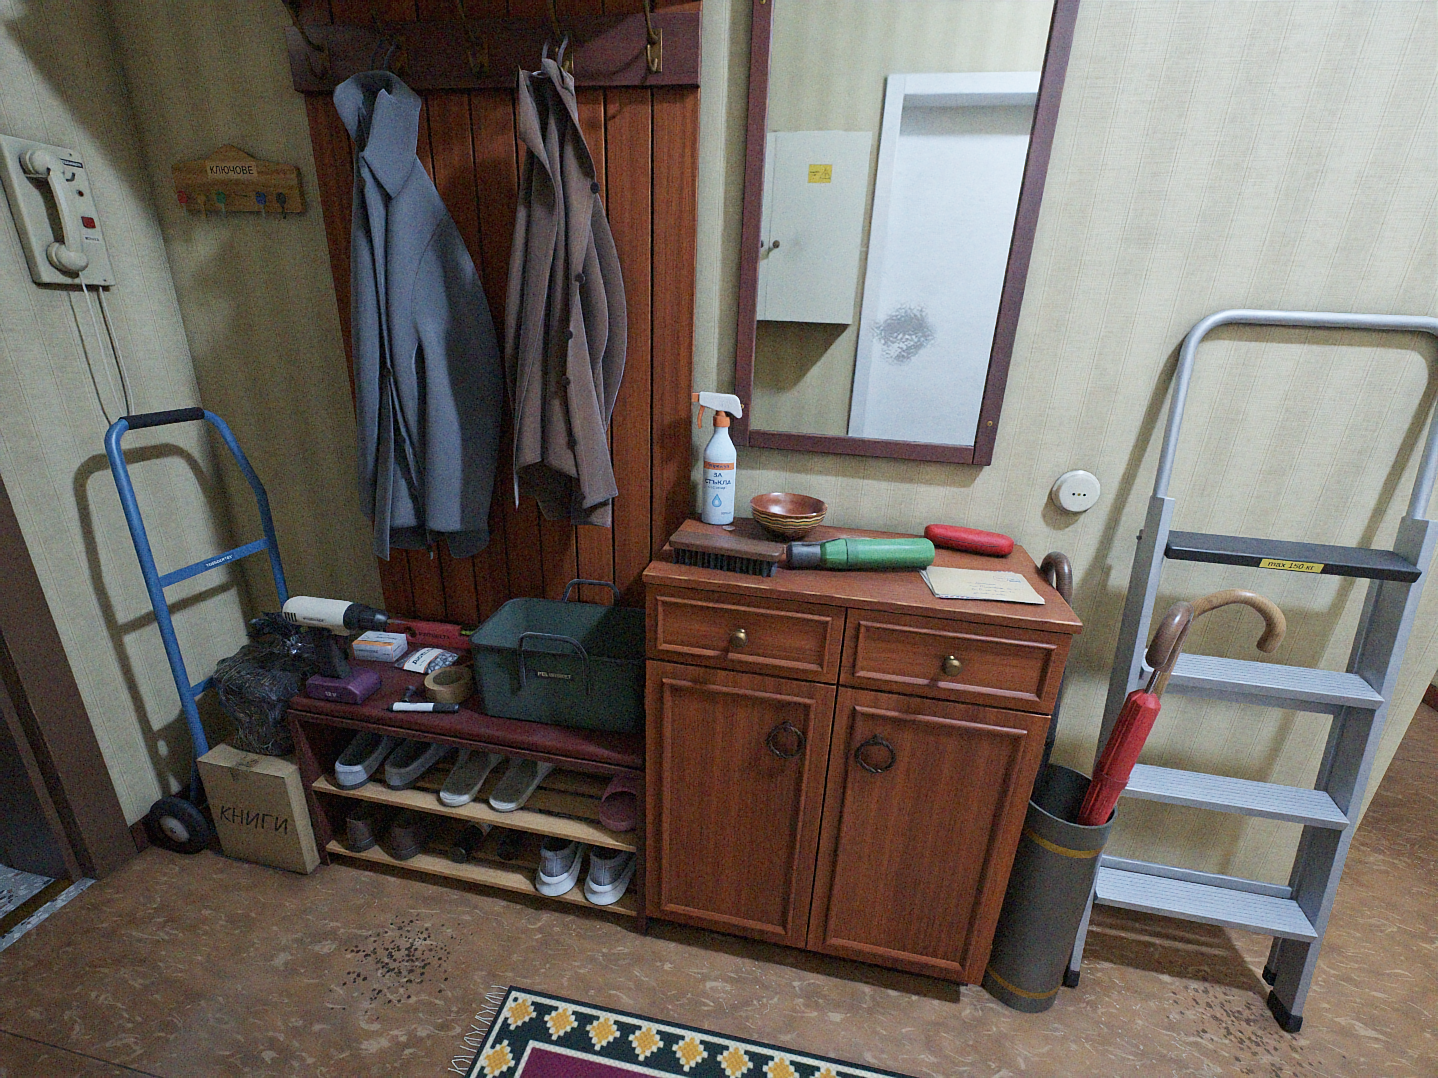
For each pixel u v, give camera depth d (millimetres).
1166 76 950
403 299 1112
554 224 1023
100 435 1279
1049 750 1088
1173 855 1382
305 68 1135
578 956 1245
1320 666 1191
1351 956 1317
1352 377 1030
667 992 1186
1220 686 1080
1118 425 1120
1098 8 939
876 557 1016
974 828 1039
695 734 1084
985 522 1221
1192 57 937
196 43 1206
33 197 1114
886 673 976
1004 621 906
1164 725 1288
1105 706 1194
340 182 1210
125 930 1254
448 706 1245
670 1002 1169
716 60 1053
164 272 1366
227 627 1599
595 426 1133
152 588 1220
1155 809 1354
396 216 1080
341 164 1198
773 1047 1100
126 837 1398
